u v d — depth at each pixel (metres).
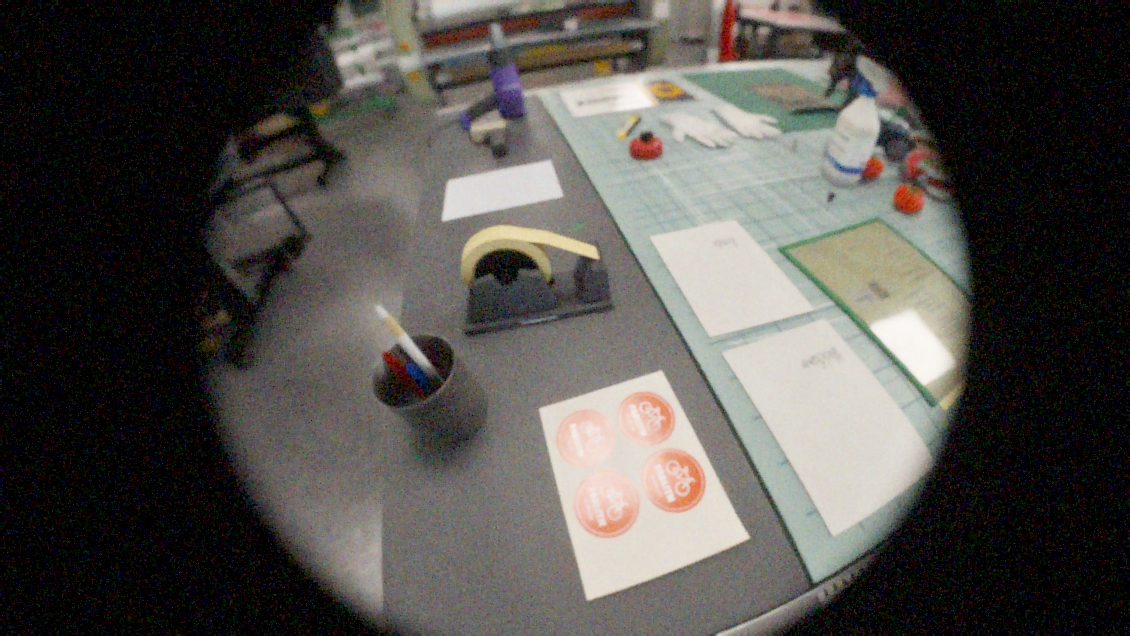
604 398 0.370
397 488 0.322
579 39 2.759
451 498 0.313
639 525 0.285
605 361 0.401
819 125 0.802
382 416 1.353
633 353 0.405
